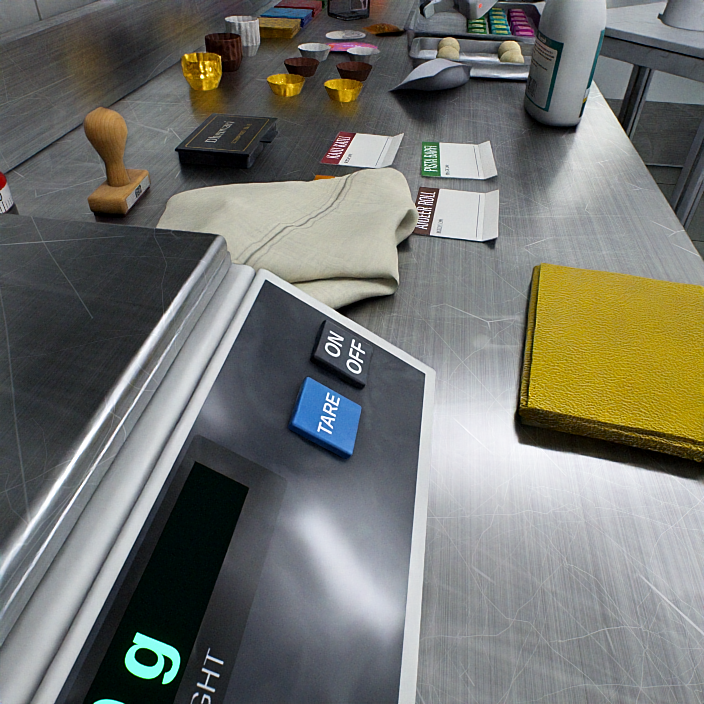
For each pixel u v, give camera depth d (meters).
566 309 0.360
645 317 0.355
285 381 0.223
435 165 0.569
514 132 0.651
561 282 0.384
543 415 0.297
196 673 0.143
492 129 0.657
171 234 0.240
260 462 0.193
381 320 0.372
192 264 0.222
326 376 0.237
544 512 0.263
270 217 0.405
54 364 0.176
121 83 0.707
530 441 0.295
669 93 2.633
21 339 0.185
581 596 0.232
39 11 0.583
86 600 0.141
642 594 0.233
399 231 0.441
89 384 0.170
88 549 0.150
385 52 0.927
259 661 0.153
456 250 0.444
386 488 0.216
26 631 0.134
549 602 0.230
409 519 0.212
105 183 0.483
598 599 0.231
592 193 0.529
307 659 0.160
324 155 0.586
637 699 0.203
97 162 0.560
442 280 0.411
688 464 0.286
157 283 0.212
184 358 0.209
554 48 0.623
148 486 0.168
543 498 0.268
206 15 0.930
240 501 0.179
